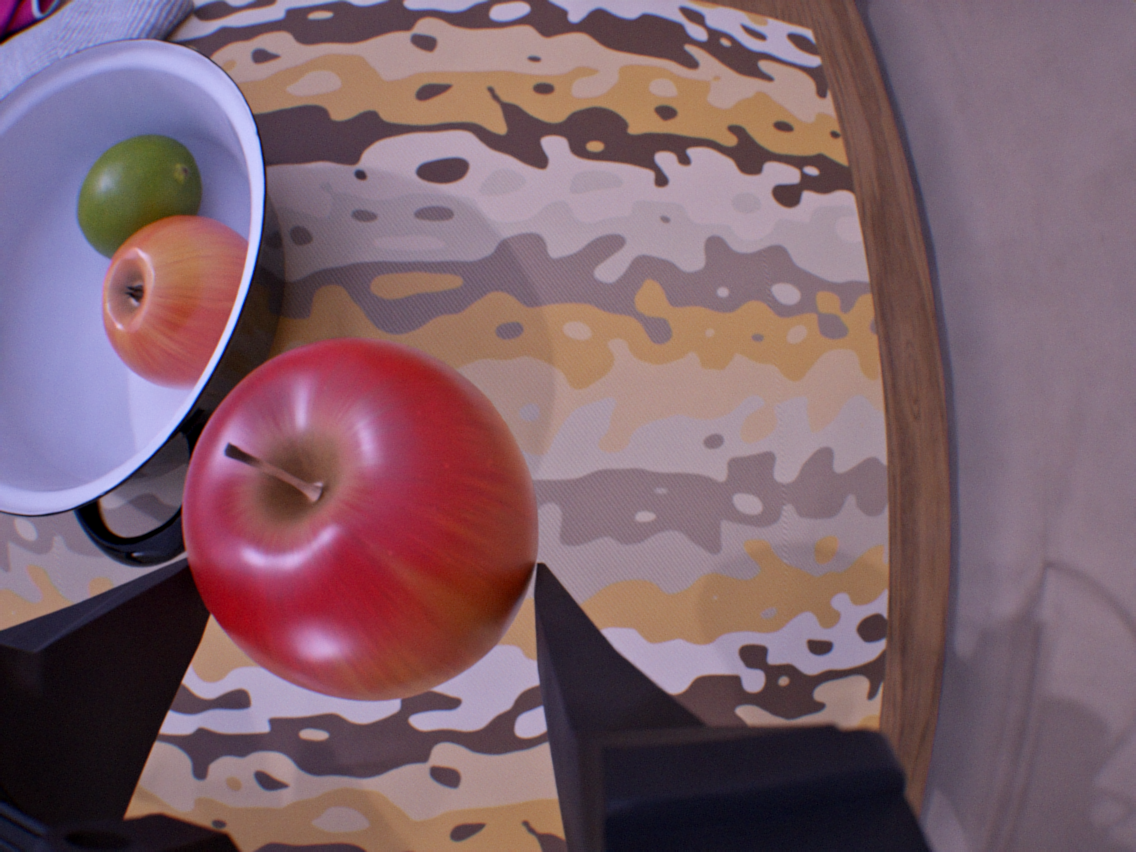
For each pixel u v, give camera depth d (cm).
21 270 22.5
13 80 21.2
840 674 31.7
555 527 28.8
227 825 23.9
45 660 6.8
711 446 30.7
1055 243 27.8
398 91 28.4
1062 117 24.8
